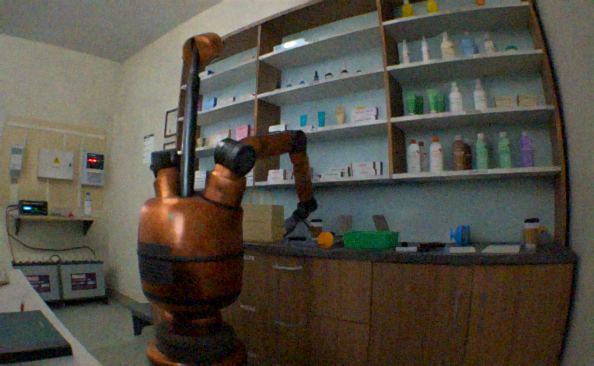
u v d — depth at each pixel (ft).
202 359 3.376
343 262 4.259
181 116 7.636
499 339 3.045
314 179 5.368
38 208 8.053
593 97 1.974
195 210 3.394
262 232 5.399
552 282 2.769
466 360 3.233
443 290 3.509
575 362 2.085
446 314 3.455
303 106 6.436
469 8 4.009
